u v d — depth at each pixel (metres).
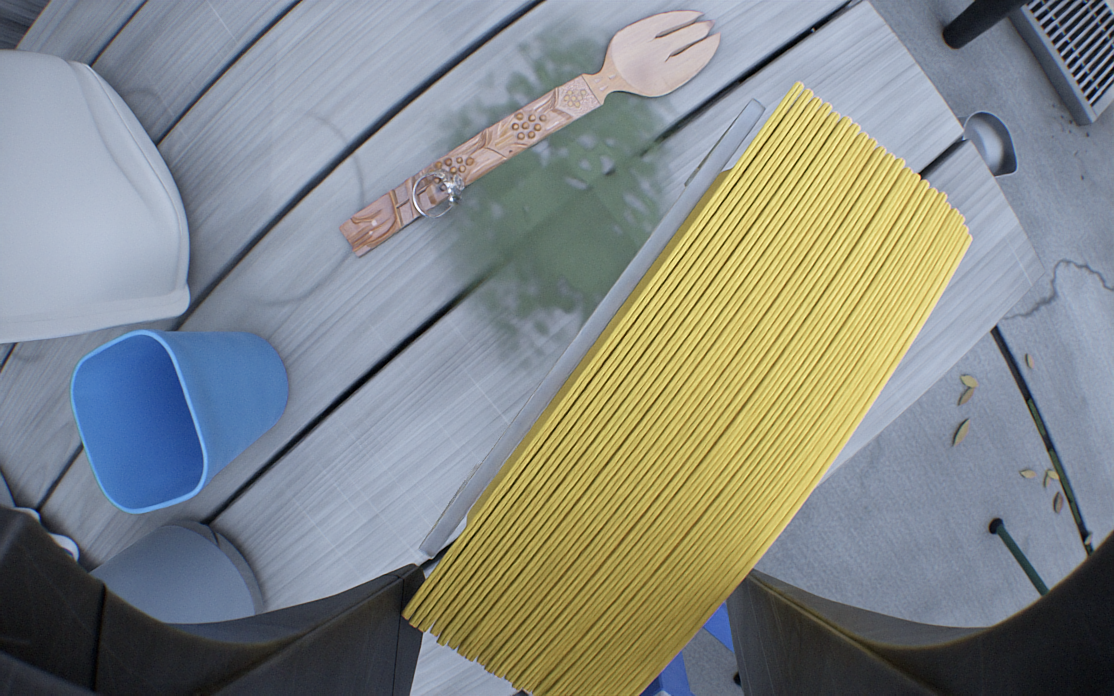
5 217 0.171
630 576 0.118
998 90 0.800
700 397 0.117
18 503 0.324
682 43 0.280
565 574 0.118
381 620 0.109
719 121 0.287
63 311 0.195
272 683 0.067
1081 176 0.808
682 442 0.118
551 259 0.295
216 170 0.295
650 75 0.283
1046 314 0.837
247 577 0.303
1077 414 0.853
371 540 0.314
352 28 0.286
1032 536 0.878
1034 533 0.877
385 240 0.297
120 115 0.272
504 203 0.292
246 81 0.289
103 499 0.319
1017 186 0.816
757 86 0.284
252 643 0.066
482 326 0.300
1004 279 0.290
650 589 0.117
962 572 0.887
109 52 0.288
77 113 0.235
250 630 0.075
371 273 0.299
